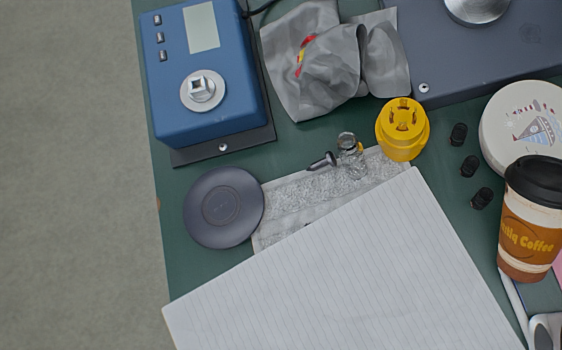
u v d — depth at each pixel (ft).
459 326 1.617
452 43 1.814
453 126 1.852
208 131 1.757
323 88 1.691
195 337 1.651
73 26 5.044
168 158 1.854
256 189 1.748
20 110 4.769
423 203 1.748
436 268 1.677
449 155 1.818
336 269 1.688
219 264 1.725
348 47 1.611
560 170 1.485
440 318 1.627
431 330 1.616
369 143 1.843
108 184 4.504
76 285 4.232
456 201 1.764
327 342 1.617
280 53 1.880
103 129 4.675
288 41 1.867
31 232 4.391
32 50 4.973
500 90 1.702
